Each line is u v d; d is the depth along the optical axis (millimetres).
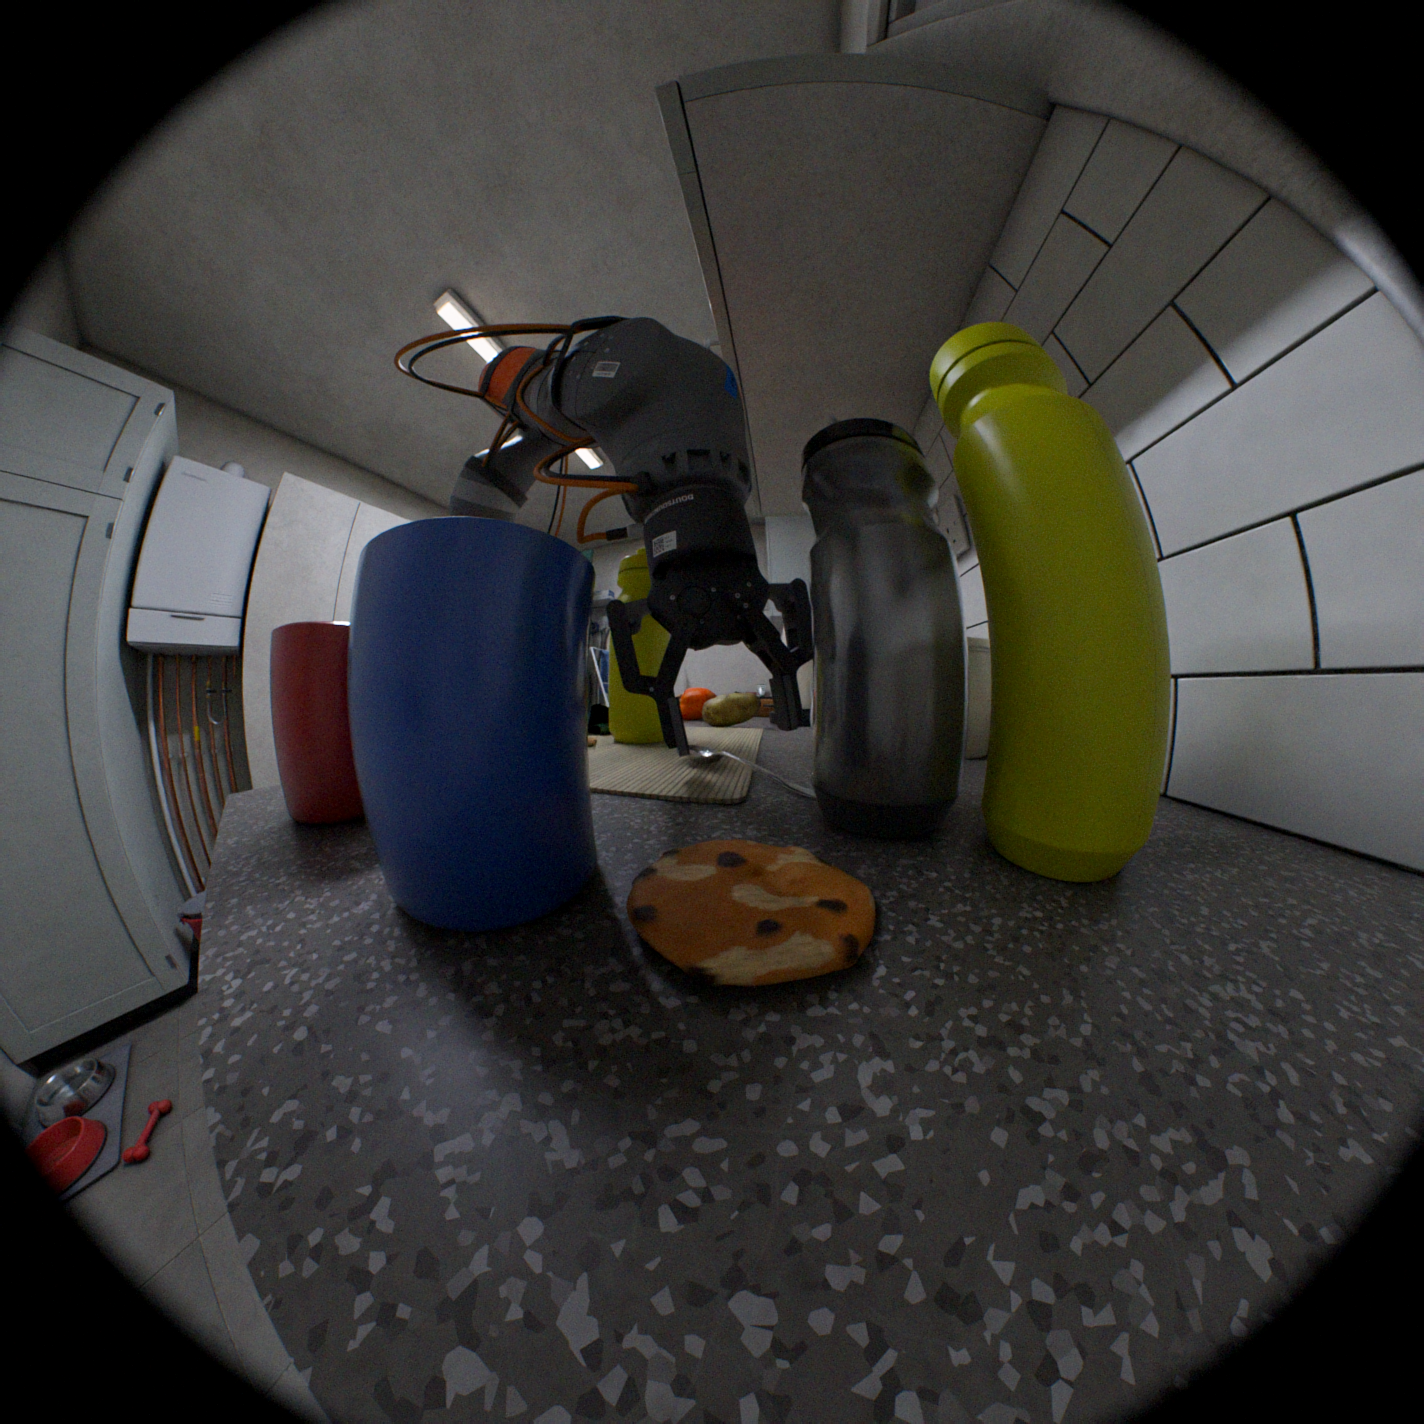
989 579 79
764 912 62
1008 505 57
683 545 165
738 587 188
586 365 107
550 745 65
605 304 398
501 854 52
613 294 365
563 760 70
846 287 109
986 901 56
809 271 99
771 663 222
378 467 692
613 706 346
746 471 177
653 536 175
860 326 158
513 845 55
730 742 366
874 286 99
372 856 59
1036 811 59
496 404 206
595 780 191
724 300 147
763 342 207
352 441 450
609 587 2532
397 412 475
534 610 58
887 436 88
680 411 138
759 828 130
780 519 1765
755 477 547
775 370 256
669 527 166
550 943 53
